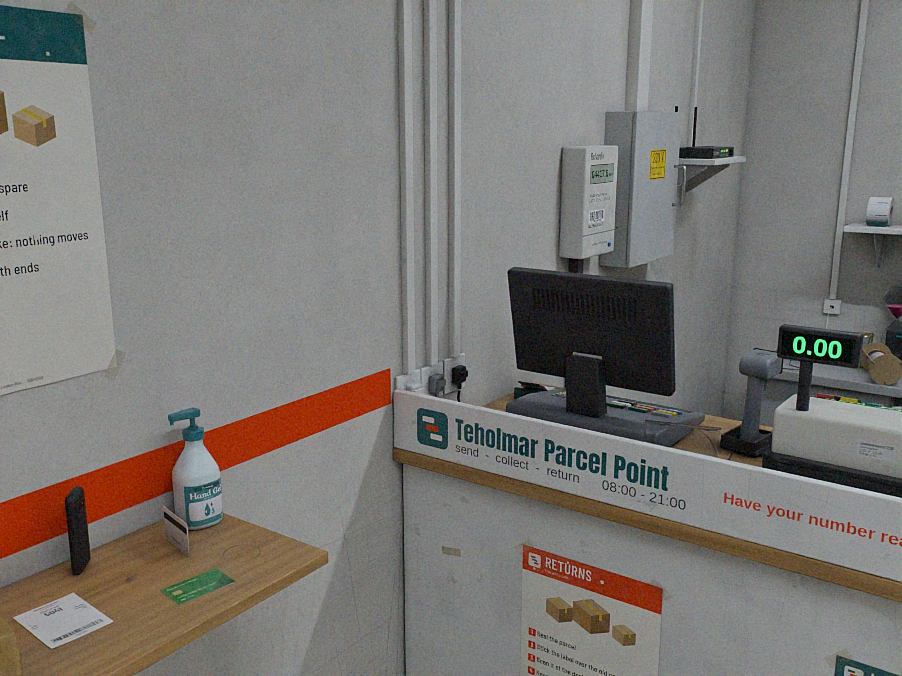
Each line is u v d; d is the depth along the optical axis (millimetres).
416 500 1945
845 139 3374
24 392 1215
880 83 3271
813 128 3432
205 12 1372
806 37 3386
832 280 3482
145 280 1348
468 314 2096
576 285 1867
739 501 1477
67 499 1224
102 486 1335
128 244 1315
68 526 1230
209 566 1277
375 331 1818
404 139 1790
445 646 1978
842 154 3390
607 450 1606
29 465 1235
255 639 1652
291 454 1663
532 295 1943
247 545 1340
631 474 1586
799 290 3577
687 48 2972
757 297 3680
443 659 1989
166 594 1199
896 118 3263
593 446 1621
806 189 3488
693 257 3298
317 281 1657
